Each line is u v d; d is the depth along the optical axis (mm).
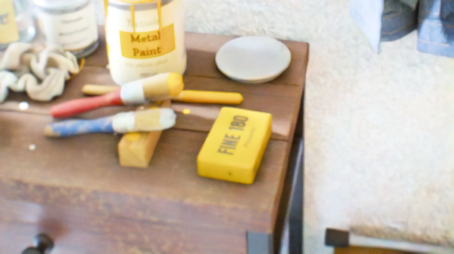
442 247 1105
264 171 776
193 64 974
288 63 951
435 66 1025
